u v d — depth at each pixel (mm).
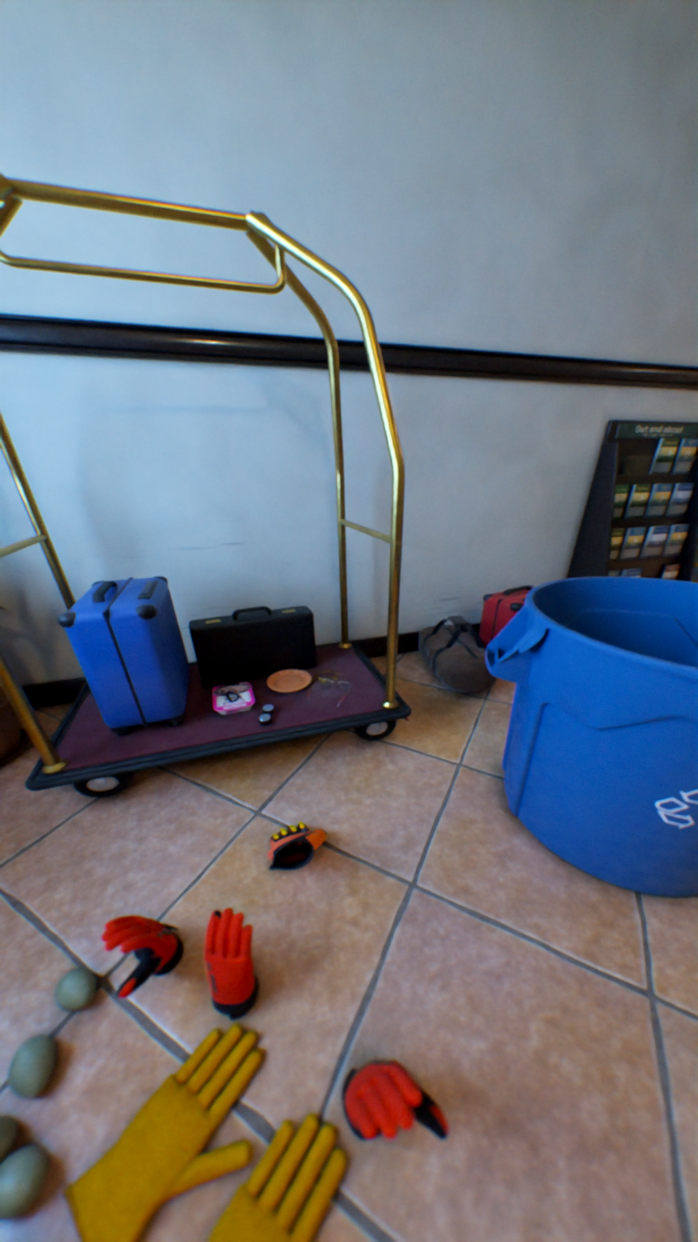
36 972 760
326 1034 670
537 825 990
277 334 1279
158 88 992
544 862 957
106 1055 650
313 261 851
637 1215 504
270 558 1636
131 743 1145
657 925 822
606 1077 618
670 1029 670
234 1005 682
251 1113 590
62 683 1607
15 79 925
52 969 764
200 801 1149
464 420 1607
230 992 672
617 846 837
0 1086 620
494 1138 564
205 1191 526
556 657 791
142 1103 600
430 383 1503
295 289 985
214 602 1653
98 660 1024
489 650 1028
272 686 1418
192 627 1327
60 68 936
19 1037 672
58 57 928
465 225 1307
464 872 936
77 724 1235
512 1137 564
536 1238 490
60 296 1110
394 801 1139
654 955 772
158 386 1267
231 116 1048
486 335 1482
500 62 1151
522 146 1255
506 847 996
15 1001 719
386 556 1790
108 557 1455
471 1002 708
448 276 1359
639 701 669
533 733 916
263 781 1220
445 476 1695
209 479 1434
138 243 1106
